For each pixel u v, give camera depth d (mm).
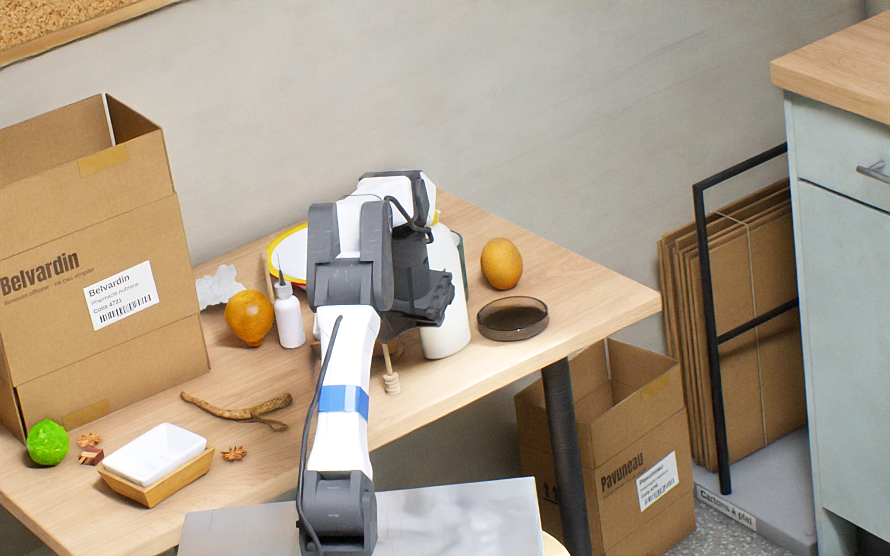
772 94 4170
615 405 3853
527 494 2822
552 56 3876
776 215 4067
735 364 4108
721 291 4036
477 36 3781
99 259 3161
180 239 3213
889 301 3526
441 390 3154
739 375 4122
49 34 3353
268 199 3658
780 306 4040
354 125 3703
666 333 4131
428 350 3222
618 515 3921
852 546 3935
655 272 4147
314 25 3607
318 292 2715
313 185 3696
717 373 3993
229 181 3609
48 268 3127
